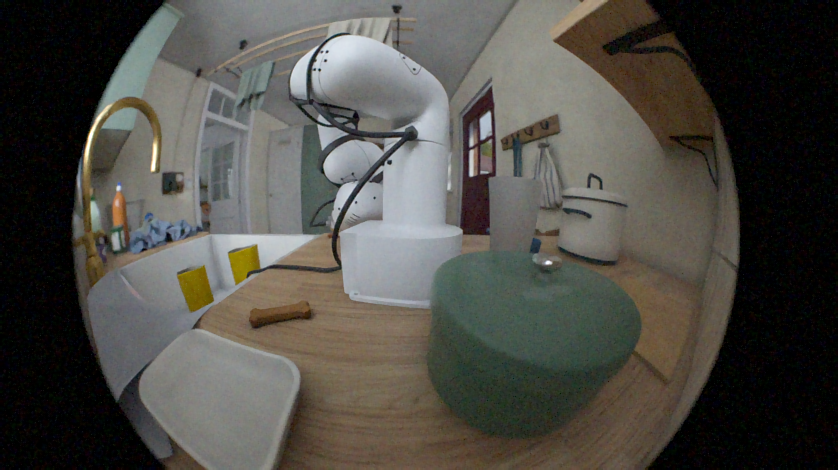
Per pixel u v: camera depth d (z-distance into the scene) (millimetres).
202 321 105
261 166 2215
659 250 188
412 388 96
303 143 2374
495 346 55
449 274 117
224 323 117
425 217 200
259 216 2300
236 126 1491
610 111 291
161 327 63
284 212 2559
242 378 70
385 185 212
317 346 126
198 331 74
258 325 129
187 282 167
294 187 2486
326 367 107
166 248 285
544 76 559
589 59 98
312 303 187
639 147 221
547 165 654
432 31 929
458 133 2006
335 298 203
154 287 201
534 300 78
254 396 61
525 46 587
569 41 90
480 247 435
